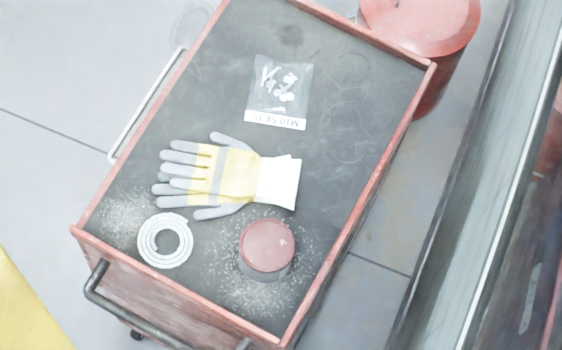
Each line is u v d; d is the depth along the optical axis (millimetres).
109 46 2944
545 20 1998
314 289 1795
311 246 1850
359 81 1981
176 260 1827
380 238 2769
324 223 1868
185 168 1872
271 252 1749
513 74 2246
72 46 2938
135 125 2855
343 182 1900
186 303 1858
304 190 1890
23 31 2949
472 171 2339
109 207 1857
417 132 2894
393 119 1955
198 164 1874
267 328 1789
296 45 2003
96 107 2869
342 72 1986
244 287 1815
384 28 2509
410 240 2772
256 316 1796
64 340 788
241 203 1864
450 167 2859
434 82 2674
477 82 2966
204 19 2994
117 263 1866
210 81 1963
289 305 1807
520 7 2716
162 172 1870
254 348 1907
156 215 1856
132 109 2872
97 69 2914
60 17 2973
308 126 1939
